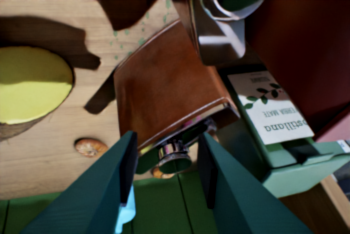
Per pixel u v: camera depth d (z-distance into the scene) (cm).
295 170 19.6
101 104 28.1
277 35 18.7
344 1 13.5
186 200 46.1
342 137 16.0
